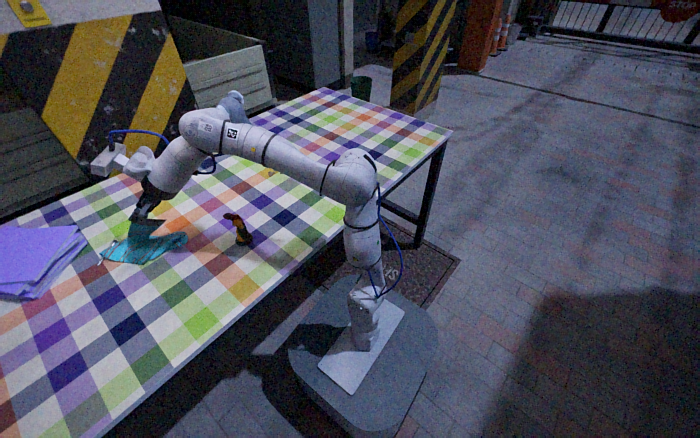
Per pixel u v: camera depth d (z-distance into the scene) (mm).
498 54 4429
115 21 888
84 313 652
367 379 967
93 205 912
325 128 1261
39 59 805
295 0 2755
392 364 1000
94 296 683
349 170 543
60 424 505
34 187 1180
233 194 946
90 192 958
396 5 4352
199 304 666
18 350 595
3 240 738
